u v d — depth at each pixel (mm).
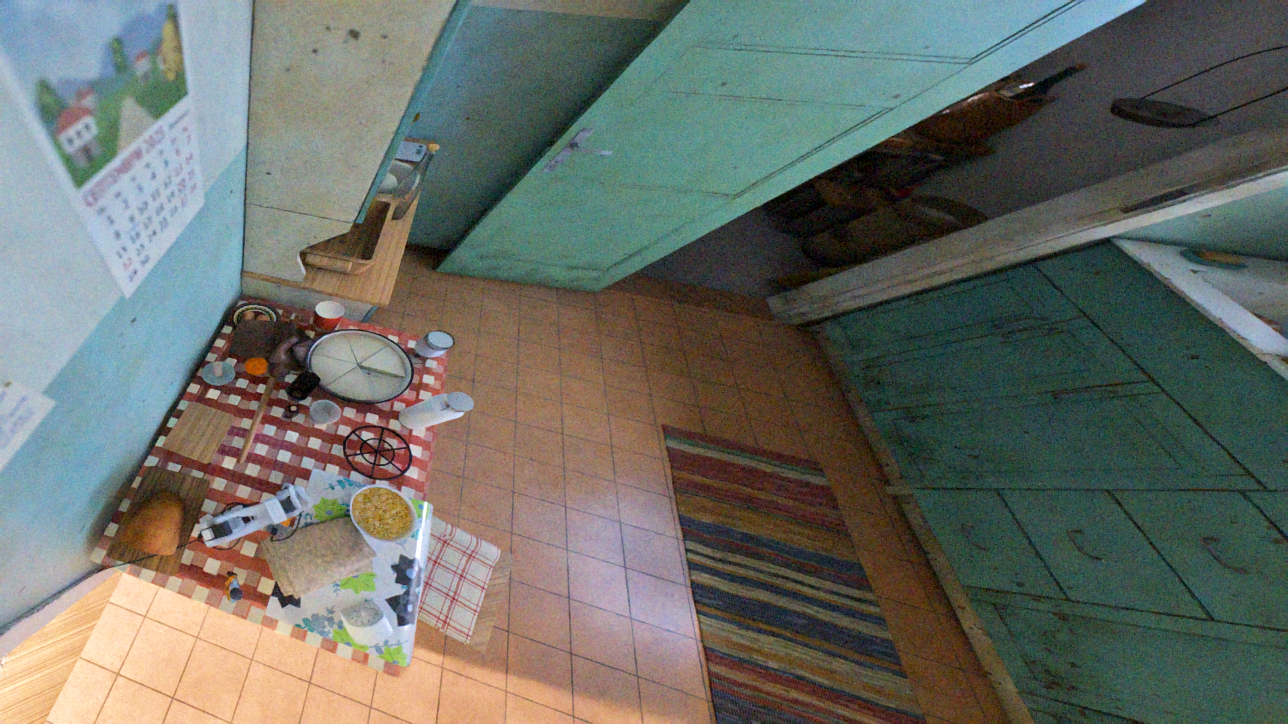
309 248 1306
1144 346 1234
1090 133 1843
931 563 1464
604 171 1544
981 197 2083
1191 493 1091
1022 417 1383
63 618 1381
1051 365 1372
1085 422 1274
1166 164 1266
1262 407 1055
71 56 310
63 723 1229
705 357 2002
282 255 1128
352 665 1306
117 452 838
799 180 1424
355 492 970
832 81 1138
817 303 1988
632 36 1253
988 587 1312
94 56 331
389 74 600
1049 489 1286
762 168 1415
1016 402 1405
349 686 1275
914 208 2036
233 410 1214
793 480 1641
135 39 370
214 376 1161
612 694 1260
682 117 1309
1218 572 1026
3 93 271
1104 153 1785
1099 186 1364
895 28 1015
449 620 1041
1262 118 1492
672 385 1910
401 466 1032
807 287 2057
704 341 2060
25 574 646
